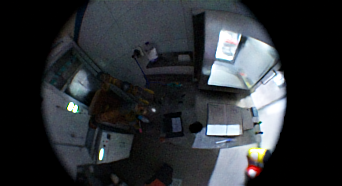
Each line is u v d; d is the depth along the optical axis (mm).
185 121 455
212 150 741
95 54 452
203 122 407
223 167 442
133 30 277
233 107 347
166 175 506
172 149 1001
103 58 522
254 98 605
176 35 289
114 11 128
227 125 311
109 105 561
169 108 546
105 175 467
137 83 909
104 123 831
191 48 341
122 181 538
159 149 1056
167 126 408
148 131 488
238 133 235
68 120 356
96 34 239
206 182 387
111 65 633
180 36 288
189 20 183
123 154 883
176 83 607
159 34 302
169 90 637
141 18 204
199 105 482
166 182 390
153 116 547
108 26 212
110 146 671
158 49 411
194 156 802
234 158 434
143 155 1032
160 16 192
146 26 255
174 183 546
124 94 1330
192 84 599
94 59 529
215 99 456
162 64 398
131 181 633
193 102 510
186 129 422
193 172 610
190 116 463
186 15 162
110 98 617
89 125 324
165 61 409
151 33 300
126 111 289
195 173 585
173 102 563
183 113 491
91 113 368
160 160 915
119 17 174
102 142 560
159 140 398
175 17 186
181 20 195
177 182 549
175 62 375
